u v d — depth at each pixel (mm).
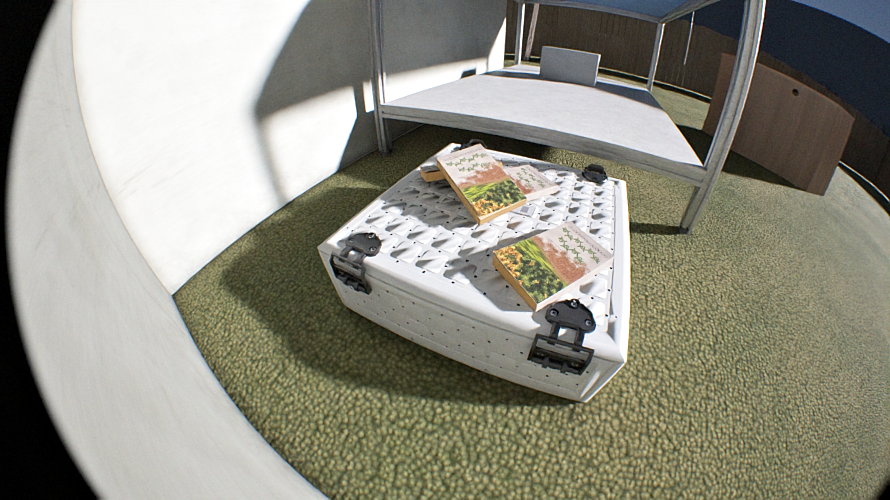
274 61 641
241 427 249
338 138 1013
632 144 793
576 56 1591
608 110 1138
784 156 1378
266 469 188
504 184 545
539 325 349
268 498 127
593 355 321
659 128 1002
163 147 391
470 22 1641
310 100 830
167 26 276
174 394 140
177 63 353
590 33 5525
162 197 415
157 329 218
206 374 304
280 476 200
